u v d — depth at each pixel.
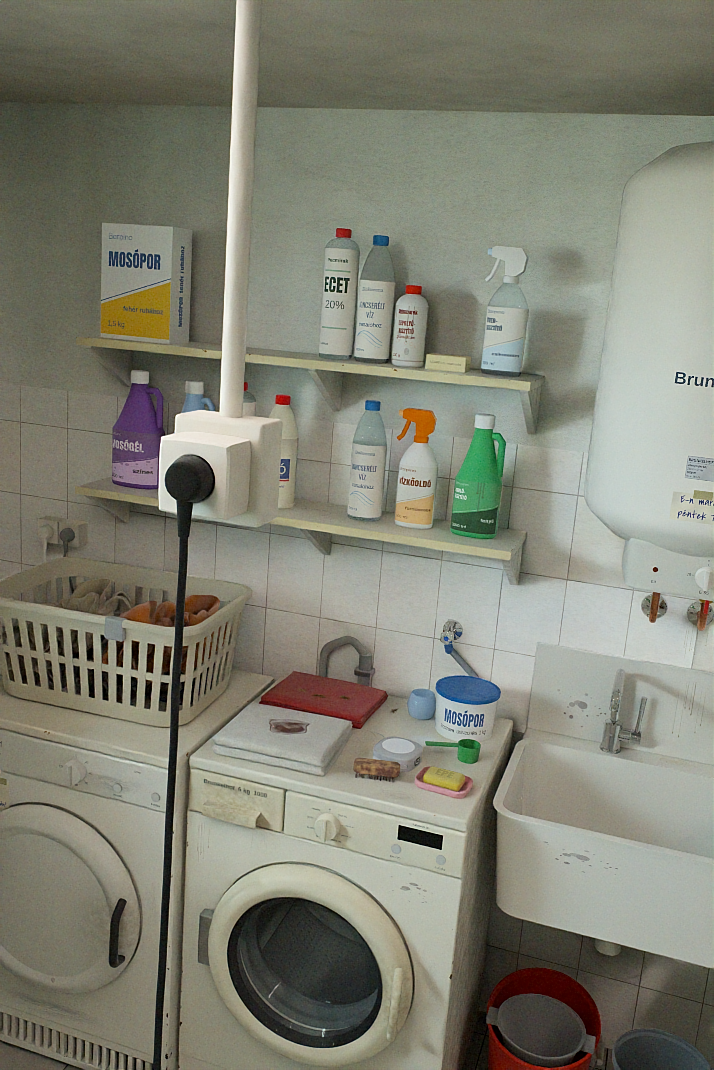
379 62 1.750
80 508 2.662
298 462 2.432
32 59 1.950
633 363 1.754
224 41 1.683
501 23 1.446
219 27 1.593
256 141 2.303
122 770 2.060
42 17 1.615
